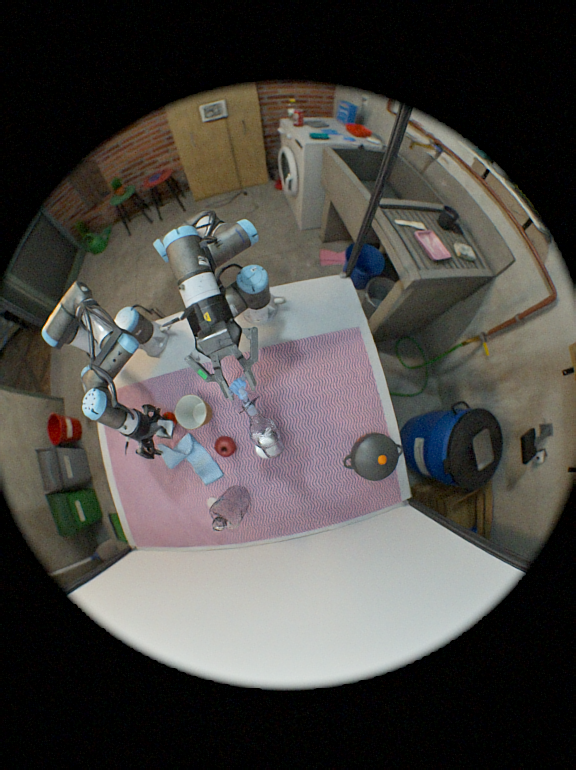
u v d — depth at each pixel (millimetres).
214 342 307
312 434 769
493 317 853
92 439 1489
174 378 801
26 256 887
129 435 495
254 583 477
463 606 188
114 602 317
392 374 1543
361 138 917
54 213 1115
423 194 900
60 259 1392
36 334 1656
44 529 828
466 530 395
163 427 520
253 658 206
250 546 708
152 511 727
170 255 330
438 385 1504
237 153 1434
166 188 1714
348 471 749
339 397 786
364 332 820
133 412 502
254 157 1517
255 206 1787
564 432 473
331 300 839
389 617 254
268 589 443
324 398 786
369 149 874
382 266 1434
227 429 774
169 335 827
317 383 793
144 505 730
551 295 430
